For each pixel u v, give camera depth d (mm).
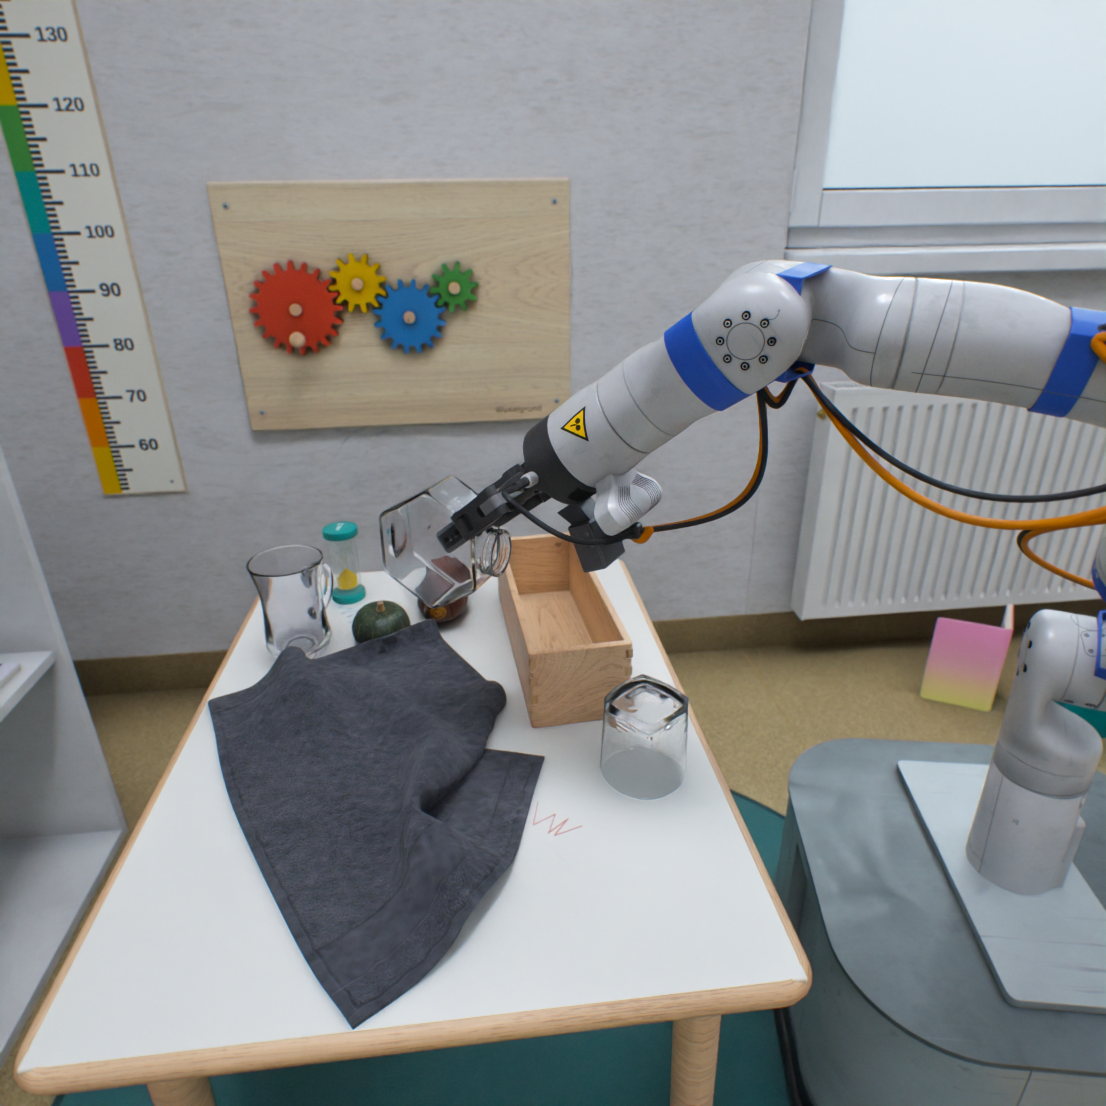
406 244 1406
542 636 959
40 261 1361
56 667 1194
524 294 1466
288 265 1383
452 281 1426
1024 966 762
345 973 540
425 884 574
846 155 1566
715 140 1407
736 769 1489
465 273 1423
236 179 1347
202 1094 594
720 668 1815
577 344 1536
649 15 1313
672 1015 521
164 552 1623
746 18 1331
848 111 1532
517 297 1467
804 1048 901
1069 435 1637
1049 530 631
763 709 1665
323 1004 524
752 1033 1009
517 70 1325
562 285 1467
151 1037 504
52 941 1138
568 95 1350
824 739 1569
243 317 1427
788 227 1613
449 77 1318
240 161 1336
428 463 1605
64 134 1286
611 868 628
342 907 591
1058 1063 685
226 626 1712
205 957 558
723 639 1874
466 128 1354
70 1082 484
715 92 1374
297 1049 498
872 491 1645
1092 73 1553
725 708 1671
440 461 1606
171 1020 515
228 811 694
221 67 1276
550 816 682
